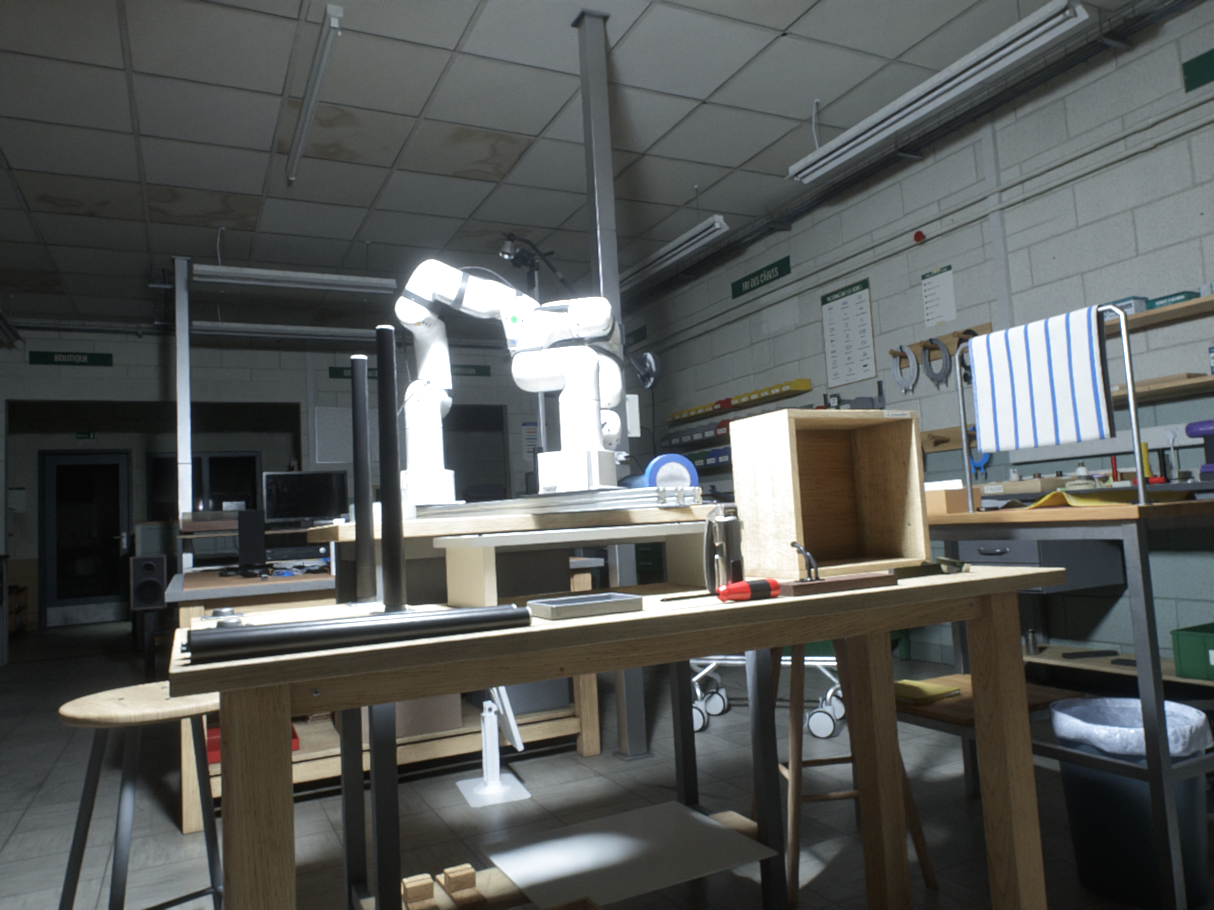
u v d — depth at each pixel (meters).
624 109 4.192
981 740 1.512
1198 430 3.102
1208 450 3.086
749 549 1.726
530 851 1.798
